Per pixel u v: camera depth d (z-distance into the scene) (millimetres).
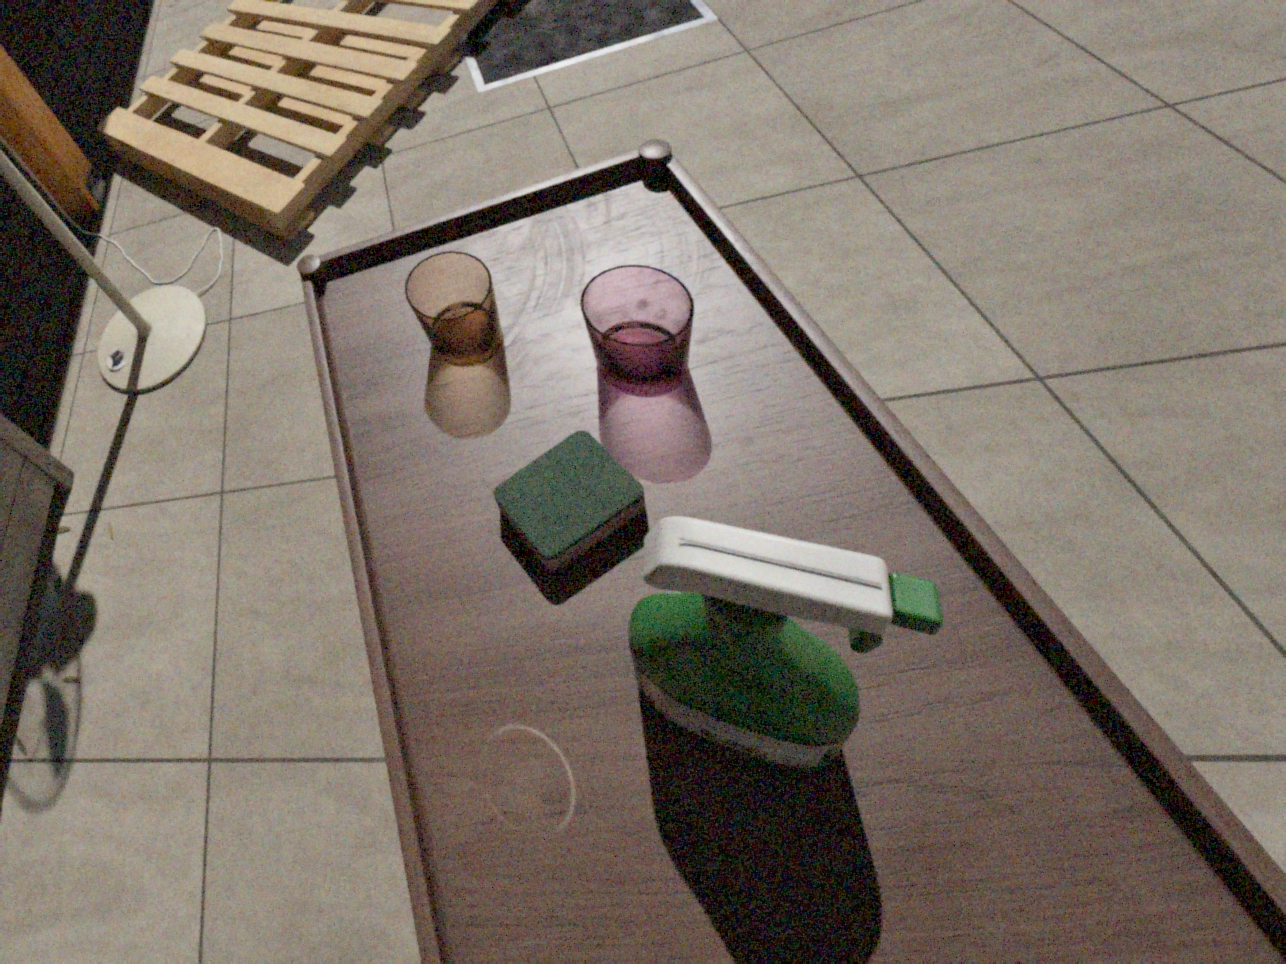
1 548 1432
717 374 598
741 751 434
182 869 1099
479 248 788
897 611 270
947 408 1083
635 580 527
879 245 1282
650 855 432
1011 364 1086
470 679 529
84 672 1372
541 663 517
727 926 402
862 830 404
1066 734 397
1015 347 1098
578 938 422
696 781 445
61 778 1261
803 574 287
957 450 1044
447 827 479
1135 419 986
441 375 704
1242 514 887
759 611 314
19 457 1550
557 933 427
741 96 1625
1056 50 1386
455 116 1986
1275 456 908
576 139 1746
